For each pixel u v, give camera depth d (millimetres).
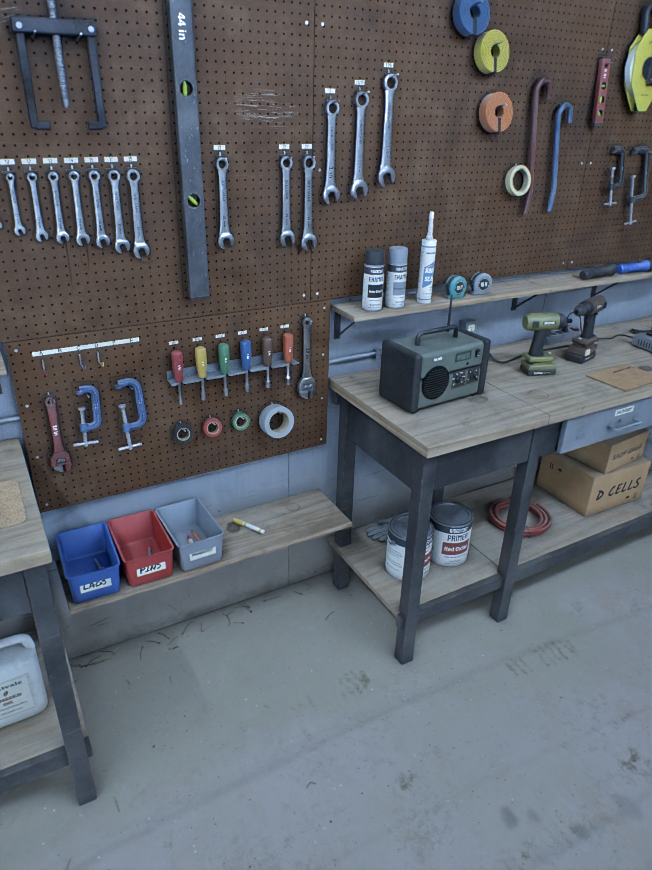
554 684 2280
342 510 2521
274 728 2096
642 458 2901
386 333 2416
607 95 2437
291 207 2002
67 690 1657
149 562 2005
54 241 1715
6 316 1732
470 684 2273
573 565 2877
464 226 2359
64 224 1710
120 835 1776
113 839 1766
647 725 2133
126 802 1861
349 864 1723
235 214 1925
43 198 1660
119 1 1566
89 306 1827
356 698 2209
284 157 1908
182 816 1829
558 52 2249
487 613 2594
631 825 1831
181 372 2003
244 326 2090
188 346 2024
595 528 2753
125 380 1945
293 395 2294
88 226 1740
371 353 2399
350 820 1830
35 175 1617
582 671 2335
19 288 1719
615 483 2825
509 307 2674
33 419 1879
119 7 1571
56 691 1641
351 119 1980
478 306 2588
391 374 2126
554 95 2316
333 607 2606
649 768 1992
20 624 2162
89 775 1815
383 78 1976
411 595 2201
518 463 2200
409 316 2437
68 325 1820
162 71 1675
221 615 2551
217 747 2029
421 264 2227
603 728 2120
